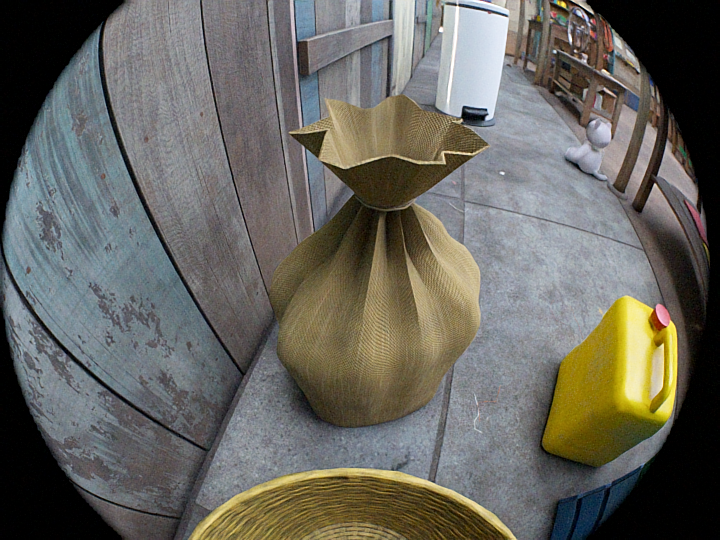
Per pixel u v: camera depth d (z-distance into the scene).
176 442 0.392
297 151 0.642
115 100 0.205
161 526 0.321
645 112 0.778
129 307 0.293
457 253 0.388
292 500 0.317
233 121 0.406
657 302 0.703
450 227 0.923
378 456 0.504
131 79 0.213
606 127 1.048
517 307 0.720
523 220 0.954
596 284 0.764
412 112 0.295
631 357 0.331
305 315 0.343
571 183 1.152
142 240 0.298
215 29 0.296
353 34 0.711
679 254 0.867
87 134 0.189
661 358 0.317
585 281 0.773
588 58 1.510
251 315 0.592
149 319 0.328
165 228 0.329
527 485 0.438
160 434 0.355
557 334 0.661
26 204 0.137
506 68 3.036
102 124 0.203
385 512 0.377
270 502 0.289
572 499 0.349
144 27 0.190
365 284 0.318
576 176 1.203
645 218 1.021
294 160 0.638
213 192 0.405
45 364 0.172
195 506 0.417
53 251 0.182
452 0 1.109
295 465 0.491
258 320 0.626
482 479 0.460
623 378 0.316
